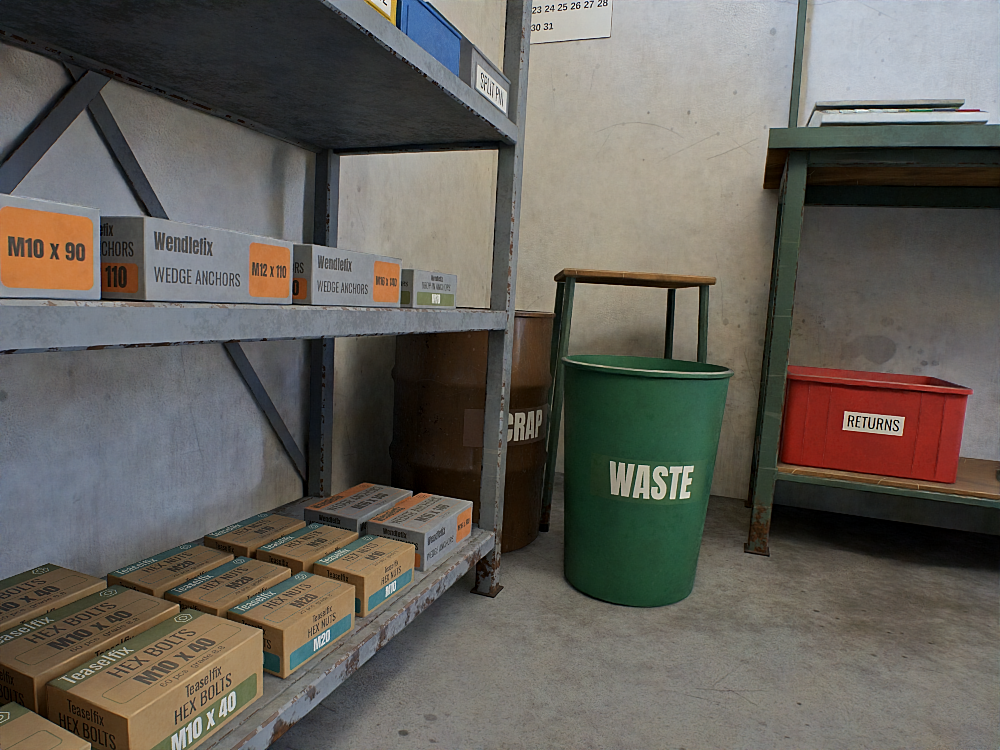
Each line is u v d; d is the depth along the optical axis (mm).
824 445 1347
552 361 1738
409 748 717
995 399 1555
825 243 1662
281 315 541
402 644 939
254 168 1045
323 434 1214
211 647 563
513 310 1077
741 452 1788
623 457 1058
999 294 1531
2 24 633
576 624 1030
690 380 1029
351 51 683
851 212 1633
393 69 732
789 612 1107
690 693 853
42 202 370
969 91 1512
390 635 777
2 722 441
